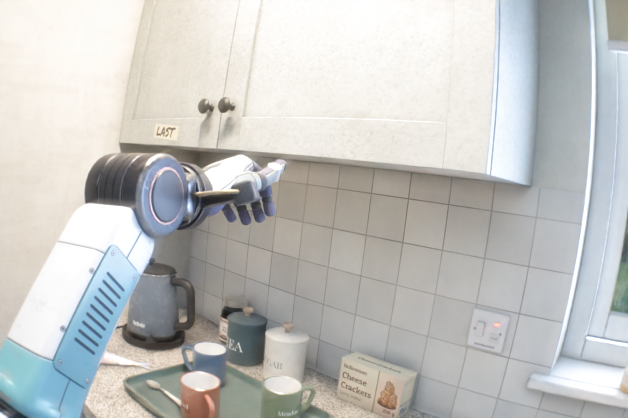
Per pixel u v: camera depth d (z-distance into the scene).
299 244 1.209
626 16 0.746
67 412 0.241
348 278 1.109
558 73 0.810
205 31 1.015
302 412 0.902
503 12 0.611
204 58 1.009
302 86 0.815
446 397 0.930
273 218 1.271
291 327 1.072
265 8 0.888
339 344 1.119
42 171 1.063
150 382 0.908
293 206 1.226
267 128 0.855
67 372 0.247
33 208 1.051
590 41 0.760
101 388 0.839
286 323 1.081
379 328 1.049
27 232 1.040
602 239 0.863
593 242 0.877
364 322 1.076
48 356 0.235
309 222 1.190
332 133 0.760
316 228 1.176
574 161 0.792
